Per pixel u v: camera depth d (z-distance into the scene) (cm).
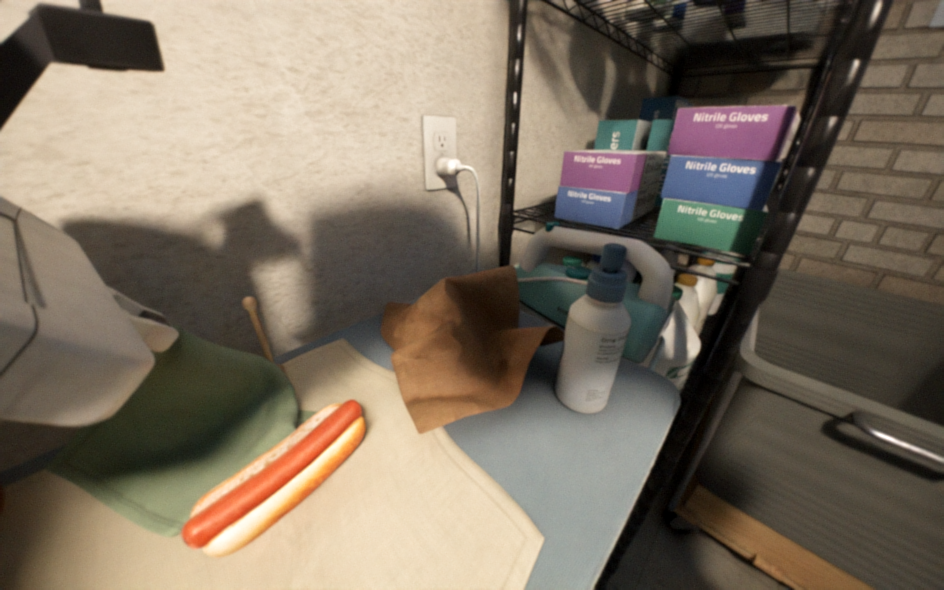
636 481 22.9
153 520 19.5
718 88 105.8
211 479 22.0
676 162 42.3
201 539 16.4
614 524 20.2
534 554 18.5
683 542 88.4
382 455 24.8
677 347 53.7
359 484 22.6
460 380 31.2
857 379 95.1
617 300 24.0
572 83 69.5
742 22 63.8
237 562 17.8
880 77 78.7
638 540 89.4
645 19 65.4
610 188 50.3
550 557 18.4
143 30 13.5
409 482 22.8
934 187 78.1
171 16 24.5
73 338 10.7
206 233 31.6
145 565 17.4
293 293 40.3
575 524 20.1
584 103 75.9
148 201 27.5
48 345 10.0
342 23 33.9
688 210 43.0
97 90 22.9
